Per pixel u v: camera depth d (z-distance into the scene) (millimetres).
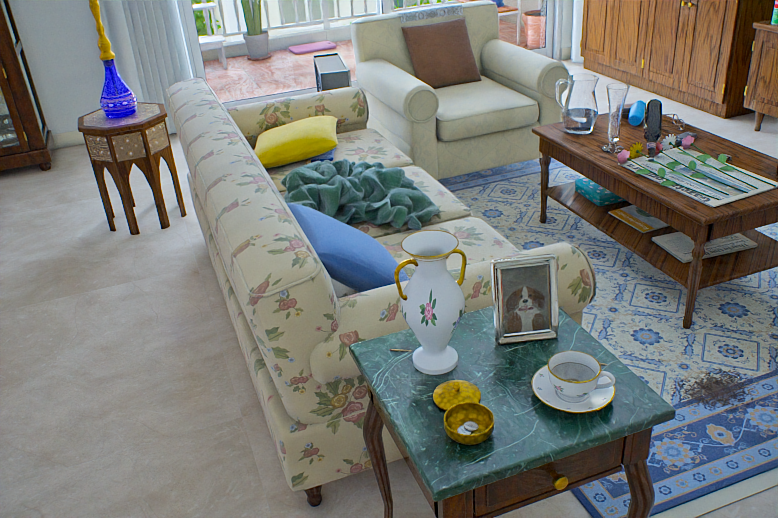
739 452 1907
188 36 4592
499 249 2137
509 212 3281
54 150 4558
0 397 2358
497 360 1397
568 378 1307
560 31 5507
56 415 2257
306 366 1591
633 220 2761
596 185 2966
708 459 1894
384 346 1464
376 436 1556
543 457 1171
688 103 4418
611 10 4849
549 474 1231
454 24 3663
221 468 2003
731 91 4092
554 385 1257
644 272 2740
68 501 1936
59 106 4499
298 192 2342
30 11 4223
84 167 4240
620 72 4963
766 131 3957
